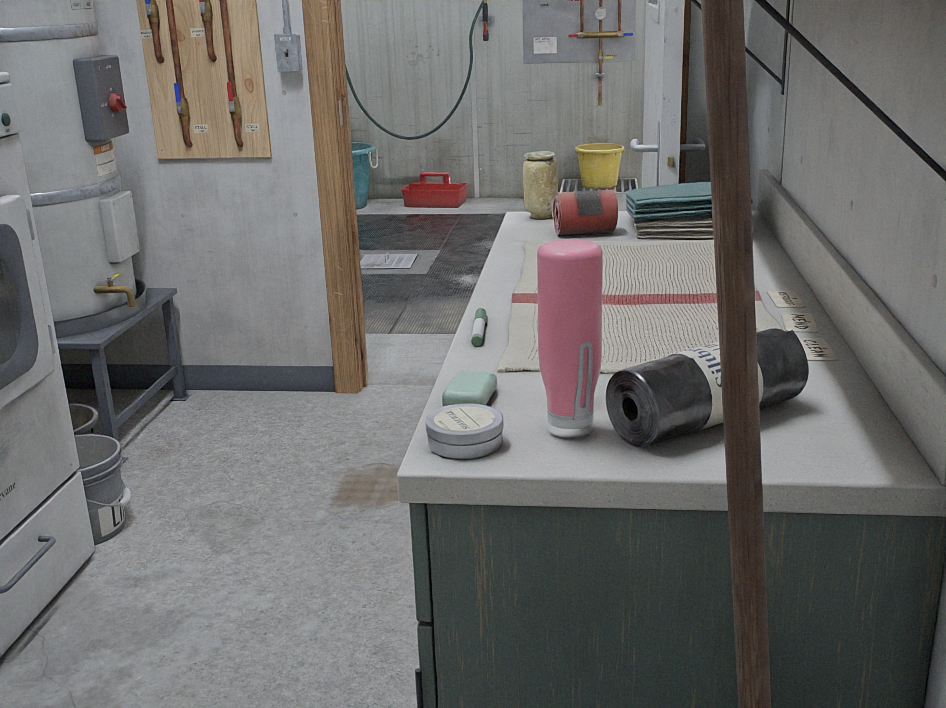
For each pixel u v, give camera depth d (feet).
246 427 11.472
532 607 3.787
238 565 8.718
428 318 15.000
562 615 3.785
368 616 7.952
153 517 9.565
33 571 7.908
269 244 11.859
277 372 12.390
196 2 10.959
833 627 3.677
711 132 2.123
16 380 7.445
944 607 3.563
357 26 22.358
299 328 12.179
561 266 3.586
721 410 3.790
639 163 22.700
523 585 3.759
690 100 10.796
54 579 8.214
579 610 3.770
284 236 11.806
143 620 7.996
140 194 11.823
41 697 7.154
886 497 3.447
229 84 11.052
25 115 9.714
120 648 7.662
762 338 3.982
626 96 22.240
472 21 22.048
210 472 10.425
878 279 4.449
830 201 5.396
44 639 7.799
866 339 4.385
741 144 2.111
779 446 3.737
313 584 8.404
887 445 3.717
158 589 8.405
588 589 3.735
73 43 9.901
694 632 3.748
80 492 8.614
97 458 9.539
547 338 3.711
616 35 21.604
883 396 4.114
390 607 8.058
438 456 3.747
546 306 3.673
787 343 3.978
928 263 3.771
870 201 4.593
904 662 3.694
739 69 2.062
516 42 22.106
